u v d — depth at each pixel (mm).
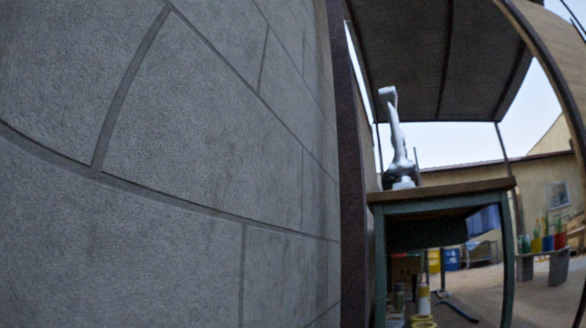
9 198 63
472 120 2956
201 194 246
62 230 106
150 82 190
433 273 4801
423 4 1592
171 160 212
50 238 95
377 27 1993
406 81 2671
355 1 1767
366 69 2564
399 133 943
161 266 184
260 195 361
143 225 174
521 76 1877
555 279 1066
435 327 709
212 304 233
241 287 286
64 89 109
